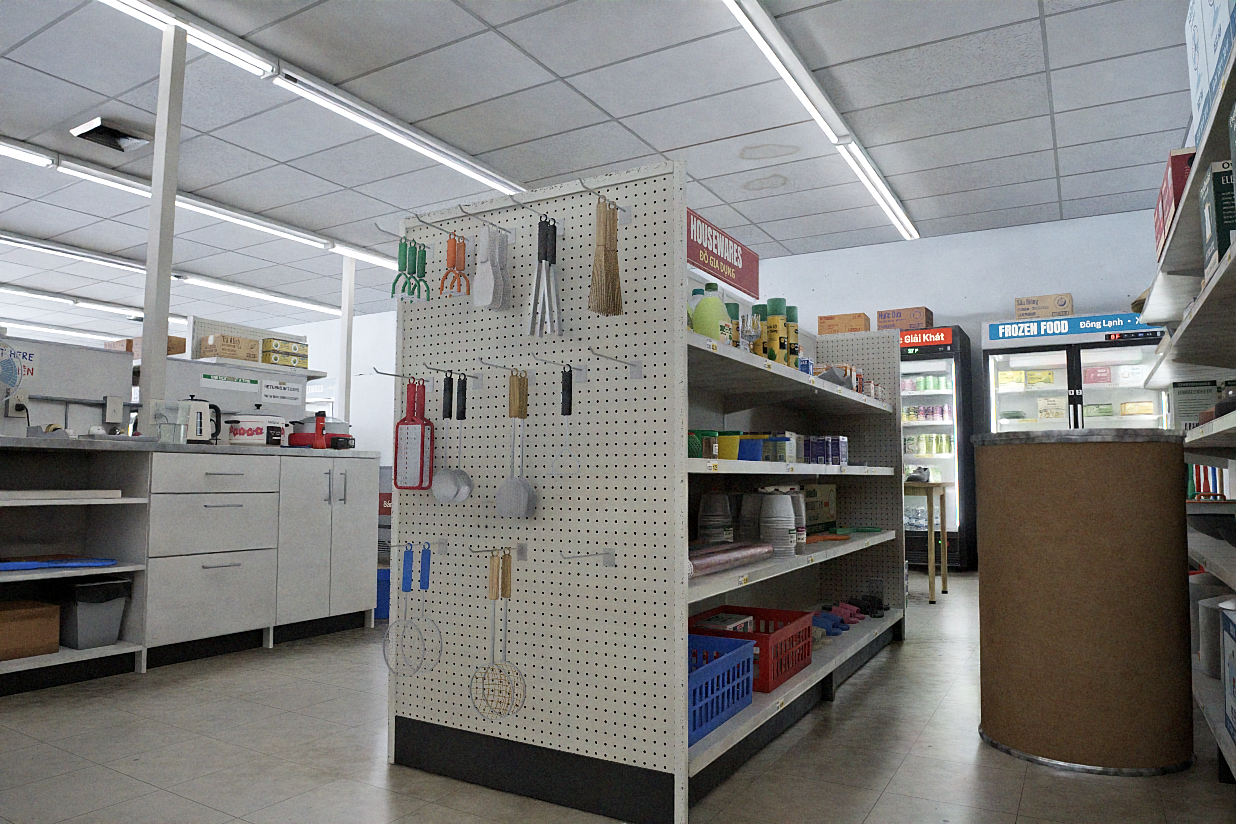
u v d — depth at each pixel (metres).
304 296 10.123
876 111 4.928
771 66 4.396
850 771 2.097
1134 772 2.019
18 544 3.205
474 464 2.078
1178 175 2.493
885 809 1.850
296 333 12.003
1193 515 2.939
